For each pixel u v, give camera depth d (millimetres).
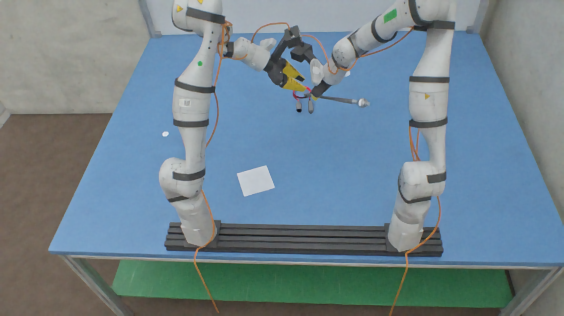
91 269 1547
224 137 1671
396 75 1873
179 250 1334
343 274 1763
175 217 1428
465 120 1663
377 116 1704
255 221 1400
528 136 1795
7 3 2277
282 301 1700
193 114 1009
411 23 941
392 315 1870
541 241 1292
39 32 2413
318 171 1529
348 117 1709
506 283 1695
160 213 1442
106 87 2711
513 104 1938
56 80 2687
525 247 1282
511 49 1957
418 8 906
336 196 1451
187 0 928
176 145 1656
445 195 1428
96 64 2573
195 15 932
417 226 1153
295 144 1625
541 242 1290
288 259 1314
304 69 1937
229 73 1948
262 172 1539
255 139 1654
